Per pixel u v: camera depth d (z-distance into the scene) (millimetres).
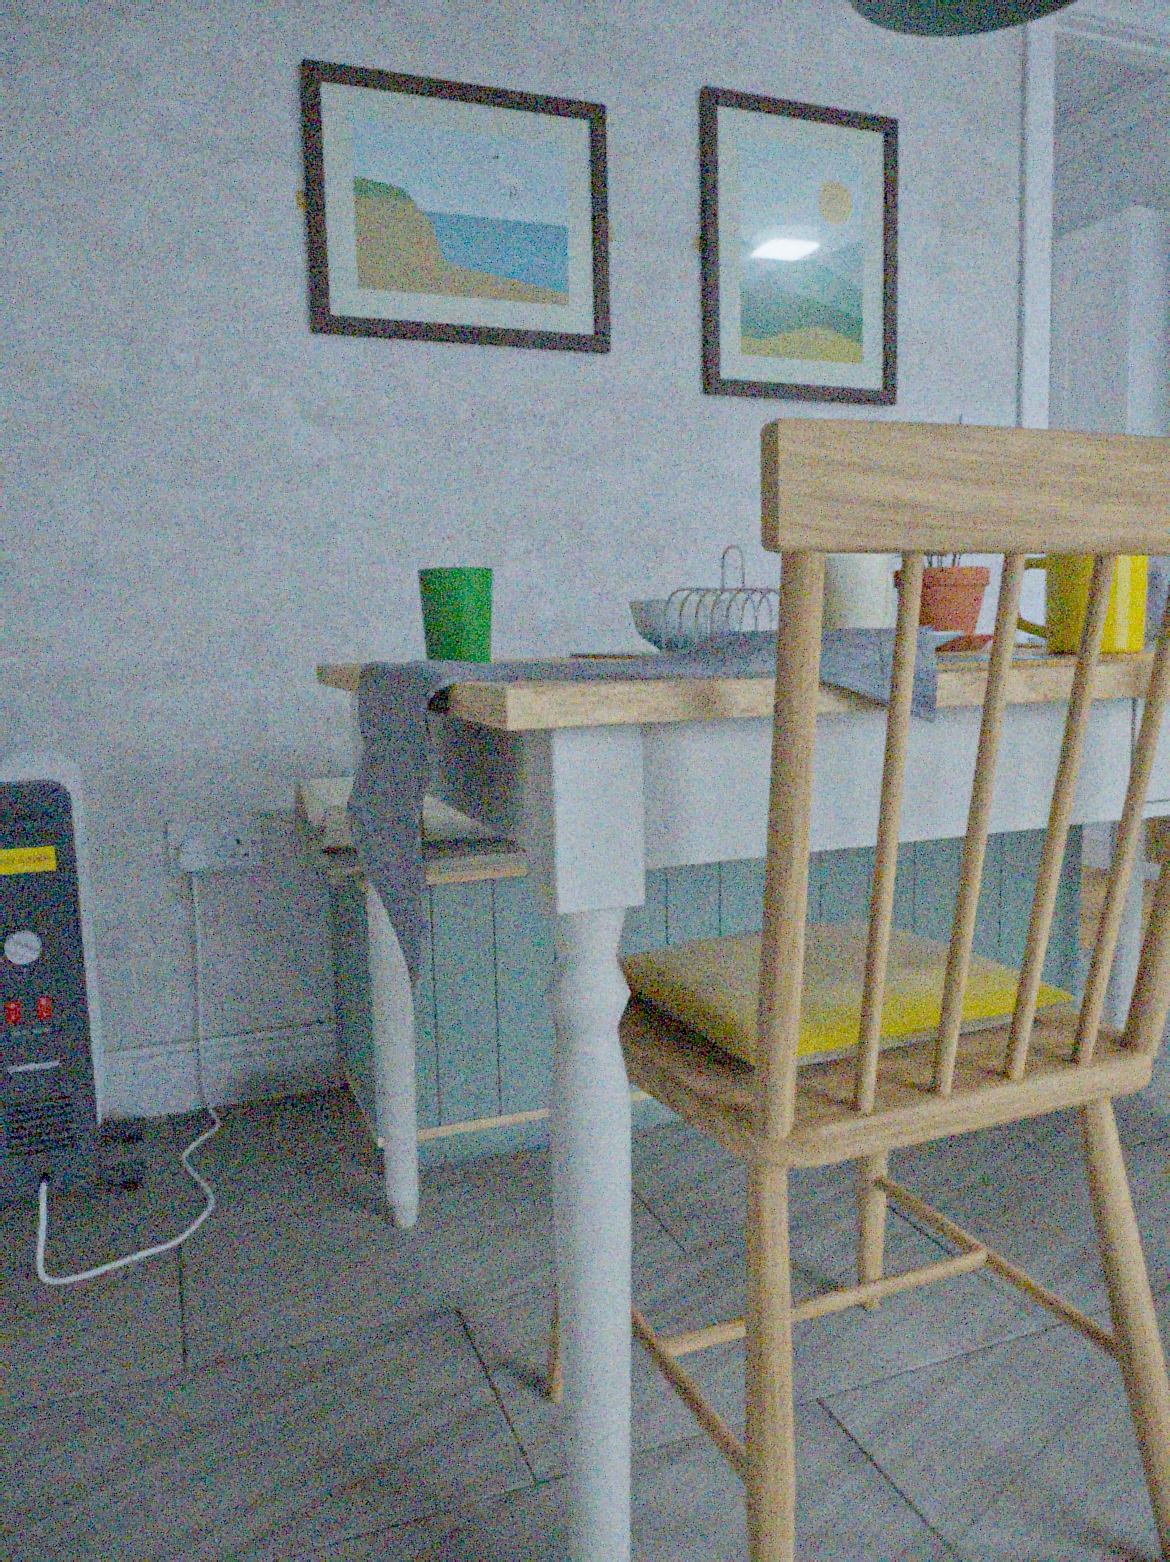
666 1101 859
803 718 675
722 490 2148
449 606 1135
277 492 1859
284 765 1910
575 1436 808
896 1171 1640
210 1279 1399
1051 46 2288
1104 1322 1269
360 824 1075
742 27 2063
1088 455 695
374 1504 1025
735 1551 963
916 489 656
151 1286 1384
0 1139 1448
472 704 753
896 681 696
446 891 1616
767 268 2121
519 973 1670
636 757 746
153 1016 1876
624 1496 820
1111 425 3207
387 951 1454
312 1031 1968
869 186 2181
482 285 1933
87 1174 1491
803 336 2164
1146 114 3262
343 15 1815
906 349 2261
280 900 1931
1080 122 3452
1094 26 2355
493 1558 962
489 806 950
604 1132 771
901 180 2216
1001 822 888
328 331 1841
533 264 1961
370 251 1861
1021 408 2362
